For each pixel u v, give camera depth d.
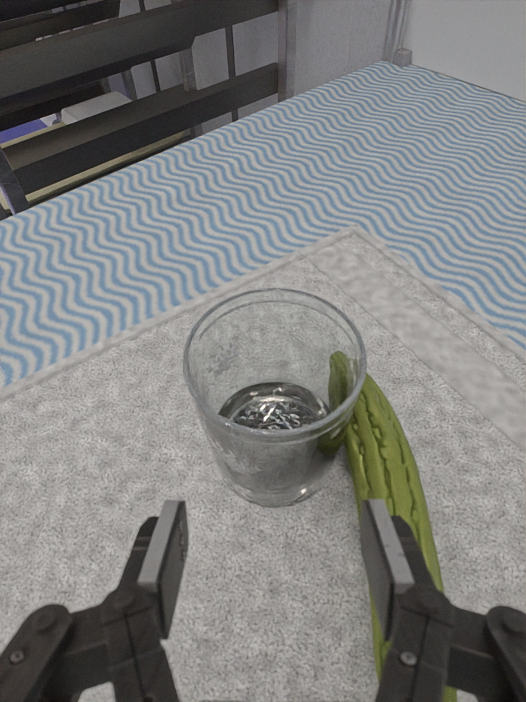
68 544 0.245
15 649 0.103
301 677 0.204
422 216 0.422
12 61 0.574
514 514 0.246
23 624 0.109
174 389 0.306
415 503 0.219
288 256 0.387
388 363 0.313
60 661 0.107
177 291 0.371
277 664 0.208
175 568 0.140
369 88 0.603
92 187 0.475
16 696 0.093
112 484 0.265
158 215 0.439
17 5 0.788
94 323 0.352
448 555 0.234
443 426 0.281
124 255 0.403
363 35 0.757
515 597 0.221
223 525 0.248
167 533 0.139
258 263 0.389
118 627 0.108
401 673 0.091
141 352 0.327
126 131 0.729
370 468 0.231
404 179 0.463
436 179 0.461
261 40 0.948
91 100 1.276
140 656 0.097
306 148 0.509
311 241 0.405
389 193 0.448
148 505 0.257
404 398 0.294
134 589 0.118
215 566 0.235
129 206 0.451
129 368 0.318
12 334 0.348
